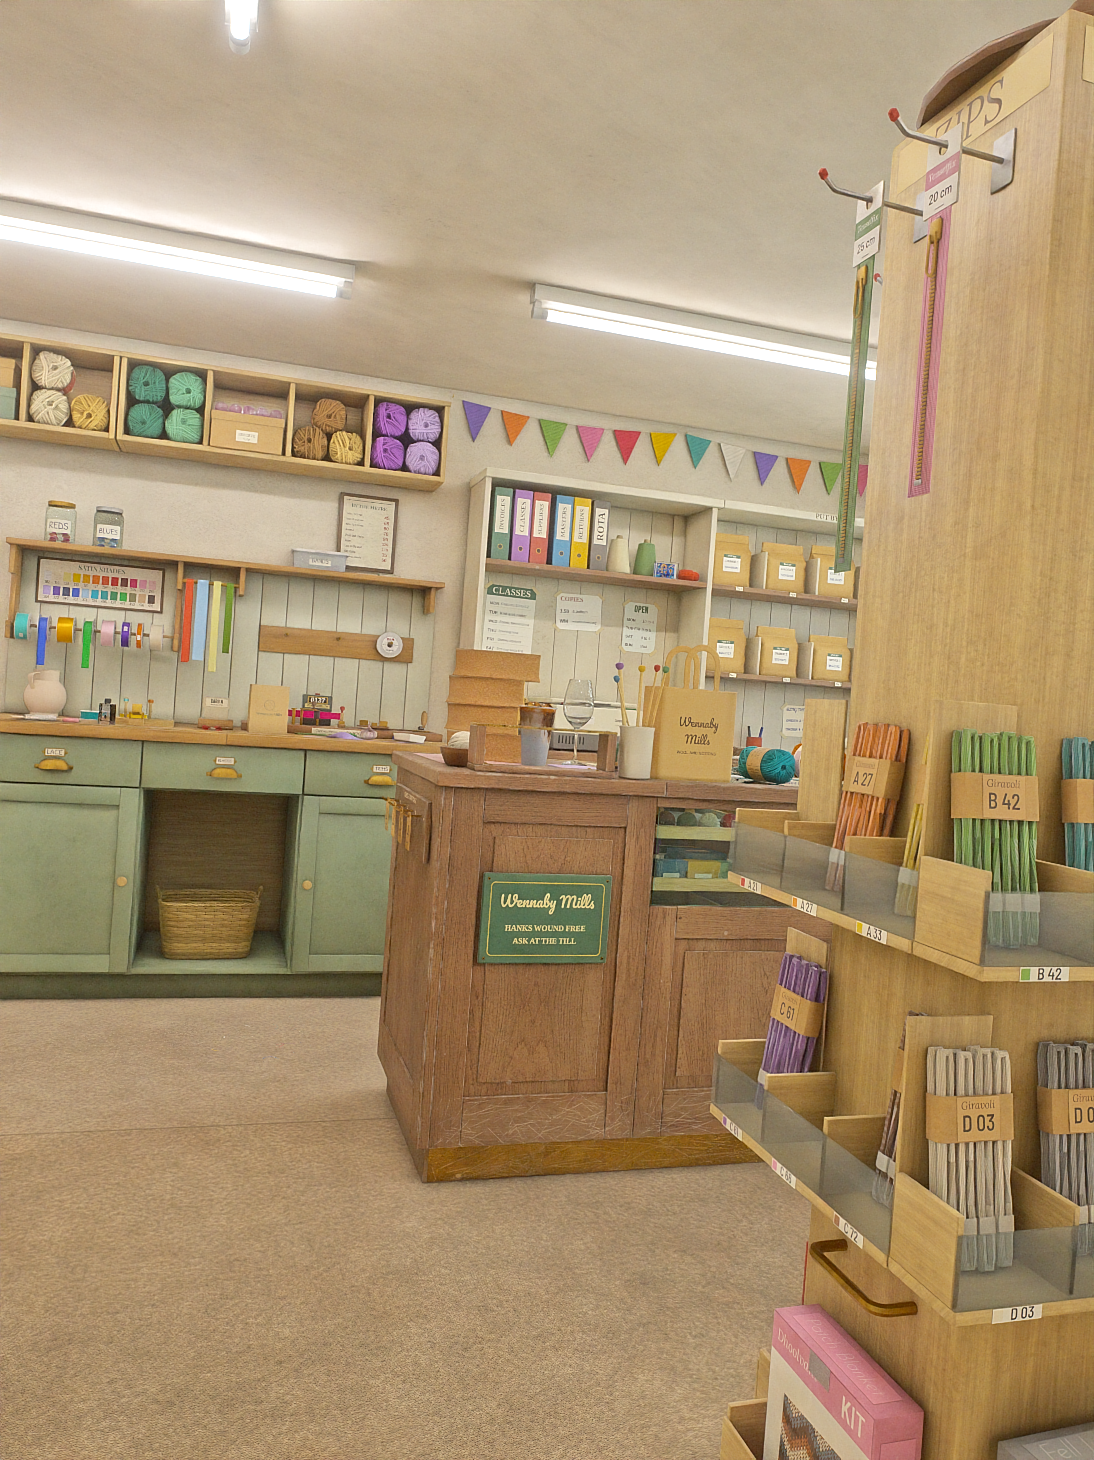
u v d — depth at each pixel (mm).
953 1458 804
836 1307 959
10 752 3371
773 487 4782
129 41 2108
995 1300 726
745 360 3730
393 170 2553
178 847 4072
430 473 4120
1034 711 799
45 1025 3227
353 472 4059
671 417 4523
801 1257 2165
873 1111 926
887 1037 914
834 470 4850
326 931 3682
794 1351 917
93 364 3896
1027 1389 819
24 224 2911
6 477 3889
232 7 1846
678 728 2598
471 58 2082
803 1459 894
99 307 3671
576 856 2417
